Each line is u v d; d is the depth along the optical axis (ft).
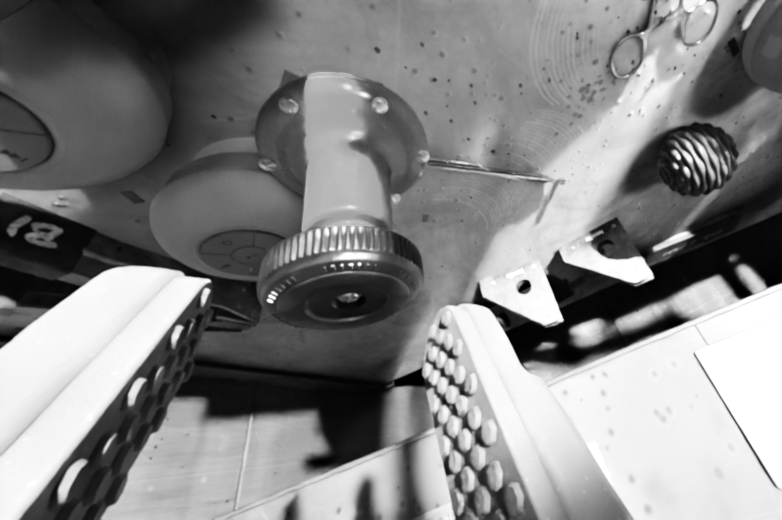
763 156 1.248
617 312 2.427
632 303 2.428
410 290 0.398
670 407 0.807
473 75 0.647
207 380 1.185
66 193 0.585
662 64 0.768
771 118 1.071
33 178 0.389
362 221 0.420
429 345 0.228
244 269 0.603
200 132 0.575
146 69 0.410
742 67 0.854
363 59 0.564
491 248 1.160
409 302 0.421
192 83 0.516
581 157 0.933
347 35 0.530
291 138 0.464
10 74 0.316
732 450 0.733
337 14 0.505
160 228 0.513
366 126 0.482
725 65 0.831
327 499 0.940
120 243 0.689
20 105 0.332
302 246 0.324
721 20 0.724
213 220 0.513
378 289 0.378
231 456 1.155
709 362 0.822
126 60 0.380
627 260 1.167
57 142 0.366
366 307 0.401
